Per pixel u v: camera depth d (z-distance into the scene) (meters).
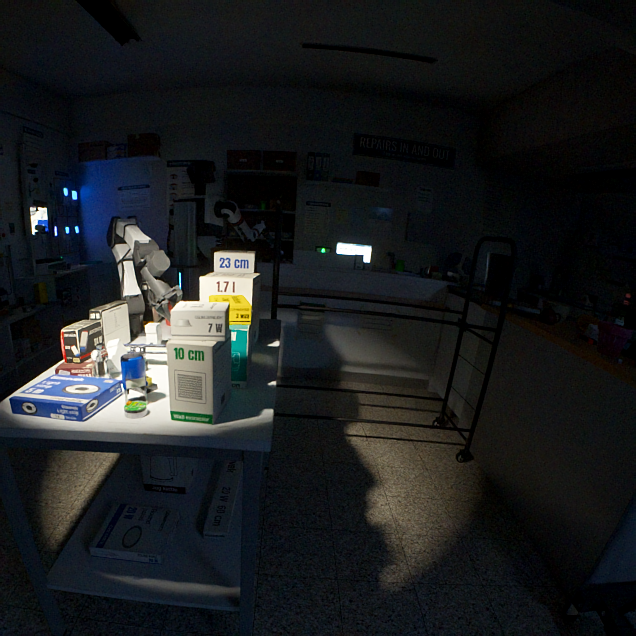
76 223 4.657
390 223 4.491
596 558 1.314
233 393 1.022
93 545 1.248
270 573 1.583
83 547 1.304
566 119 2.277
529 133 2.810
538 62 2.162
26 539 1.046
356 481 2.158
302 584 1.539
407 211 4.390
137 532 1.311
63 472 2.130
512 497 1.975
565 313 1.905
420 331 3.215
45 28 2.129
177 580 1.208
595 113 1.954
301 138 4.054
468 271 4.414
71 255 4.704
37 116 3.405
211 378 0.810
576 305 3.628
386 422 2.284
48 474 2.109
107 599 1.432
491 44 2.110
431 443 2.581
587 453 1.408
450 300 2.960
